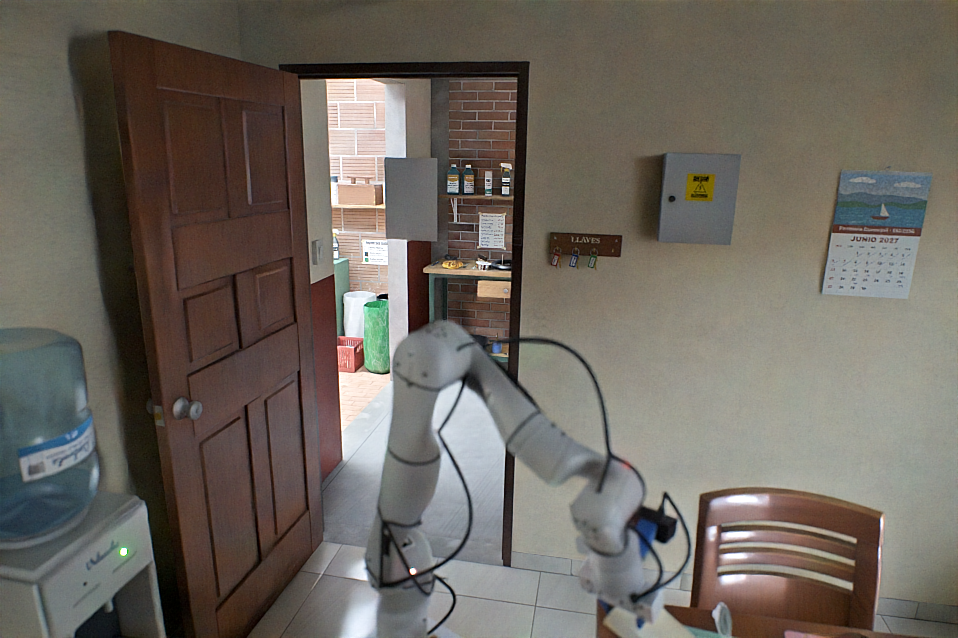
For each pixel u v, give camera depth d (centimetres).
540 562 264.2
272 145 217.0
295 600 244.9
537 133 219.9
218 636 205.9
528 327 238.8
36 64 148.0
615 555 82.2
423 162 244.7
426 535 289.3
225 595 210.6
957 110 193.4
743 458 236.1
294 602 243.8
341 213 530.2
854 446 227.0
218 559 203.9
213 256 189.2
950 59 190.2
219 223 190.8
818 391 224.3
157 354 168.7
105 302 175.5
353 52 224.6
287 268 233.7
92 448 128.7
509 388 87.1
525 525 261.4
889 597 239.2
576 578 261.3
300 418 254.4
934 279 207.3
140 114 155.7
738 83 203.6
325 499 317.9
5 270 144.1
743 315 222.6
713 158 202.8
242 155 199.6
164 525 207.5
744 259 217.5
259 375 219.5
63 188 158.6
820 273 213.8
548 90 215.4
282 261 231.3
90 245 168.7
